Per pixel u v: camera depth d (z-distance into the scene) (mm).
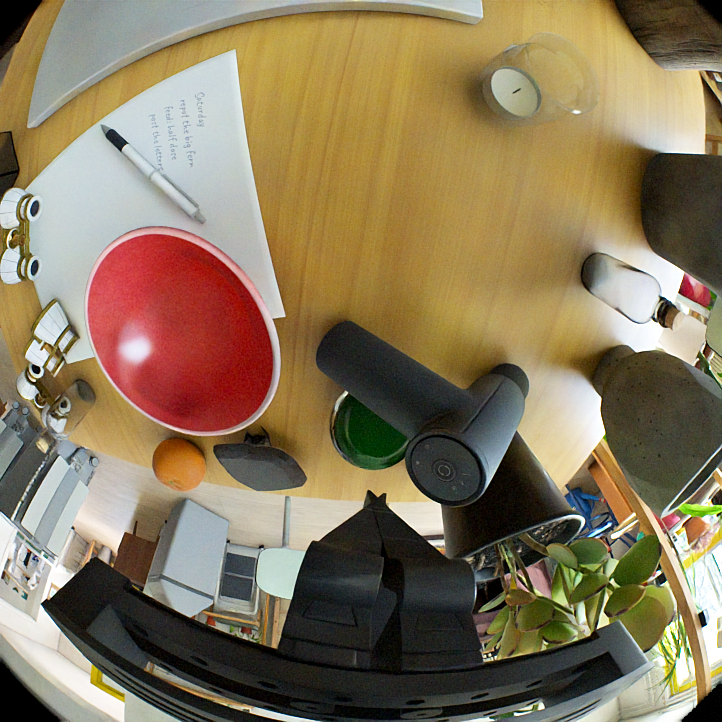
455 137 161
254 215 182
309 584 55
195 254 149
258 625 1413
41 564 1489
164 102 126
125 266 142
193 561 1329
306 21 109
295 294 214
